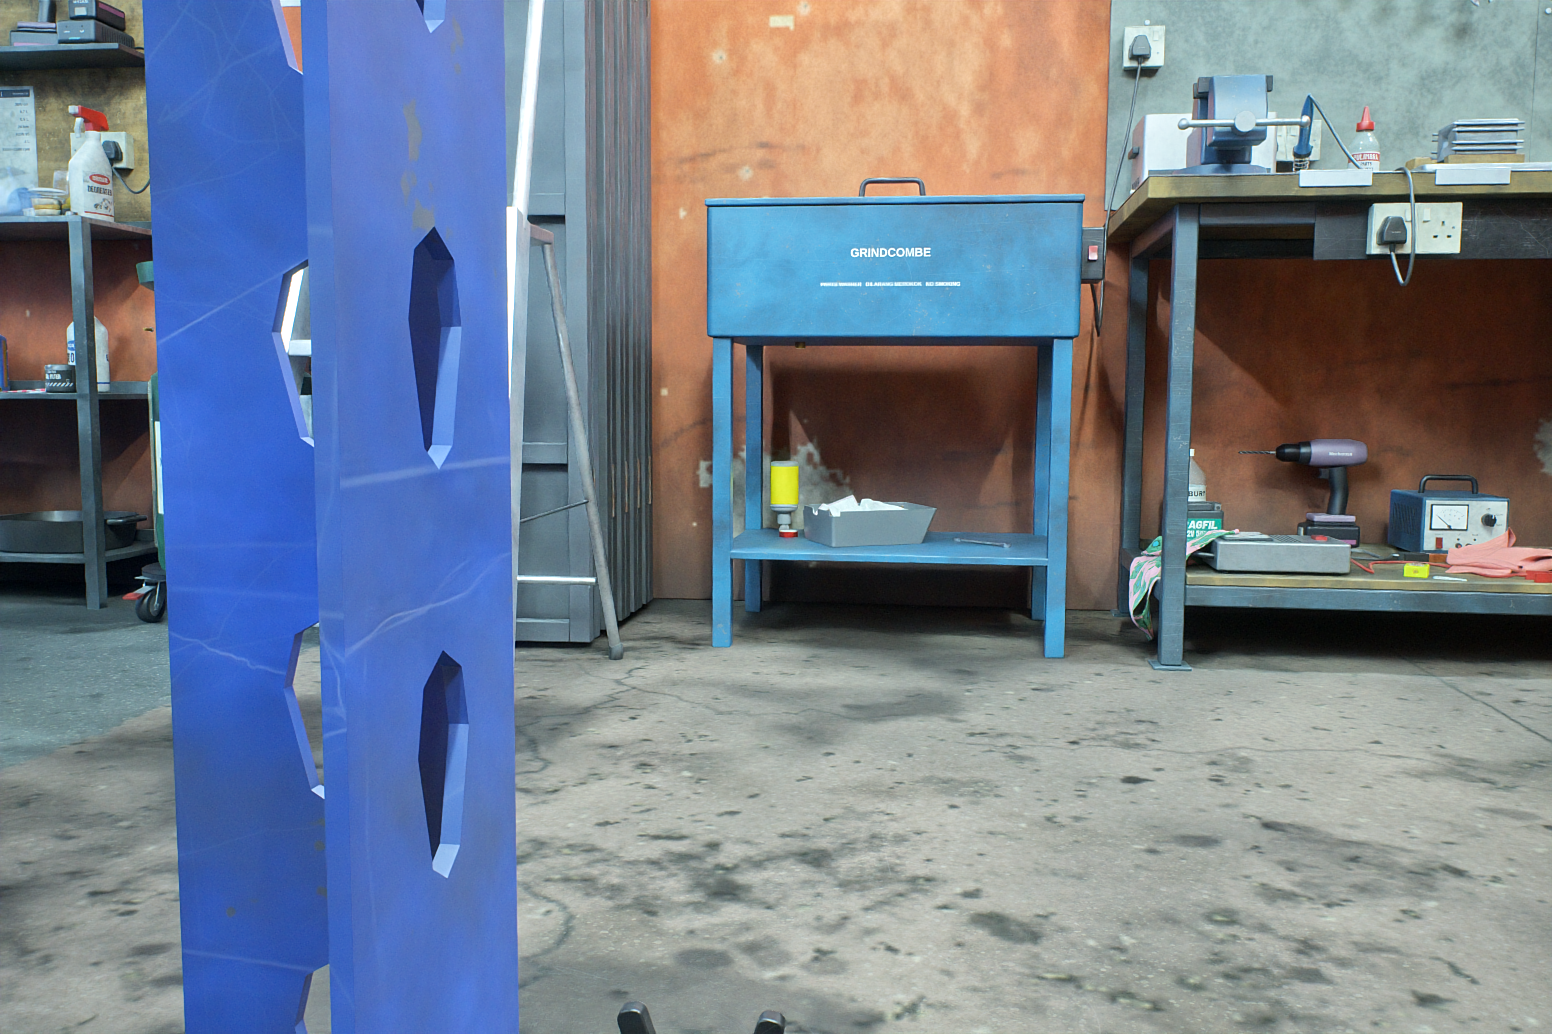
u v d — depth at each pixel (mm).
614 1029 1034
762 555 2555
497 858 132
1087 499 3022
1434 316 2885
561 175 2486
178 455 136
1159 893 1323
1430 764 1792
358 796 100
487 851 129
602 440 2638
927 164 2994
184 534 137
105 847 1435
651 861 1403
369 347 101
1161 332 2964
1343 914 1272
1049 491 2470
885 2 2971
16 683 2227
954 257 2436
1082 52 2926
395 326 106
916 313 2455
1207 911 1277
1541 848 1462
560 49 2462
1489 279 2863
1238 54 2844
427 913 114
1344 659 2502
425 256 131
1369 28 2804
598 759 1790
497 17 128
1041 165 2962
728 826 1518
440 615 116
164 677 2280
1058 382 2445
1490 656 2540
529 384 2530
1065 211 2402
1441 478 2711
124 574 3357
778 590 3138
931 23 2962
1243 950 1188
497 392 130
